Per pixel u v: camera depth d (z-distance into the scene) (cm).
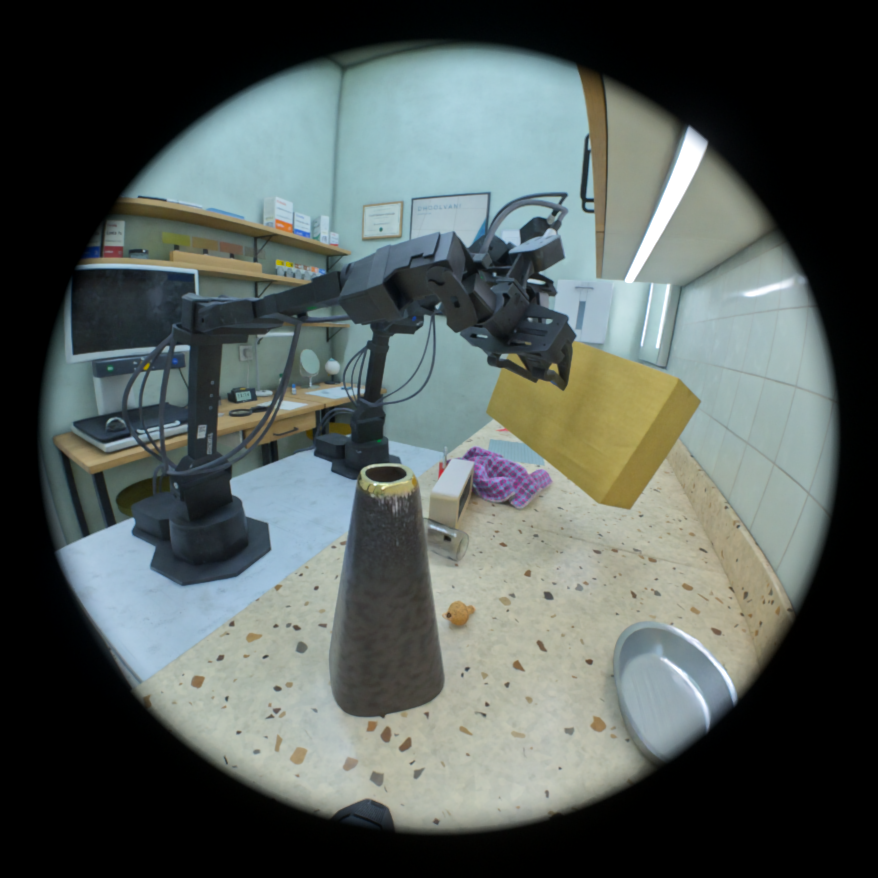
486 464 64.3
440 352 220.3
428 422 236.7
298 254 208.0
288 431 162.9
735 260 59.3
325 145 203.9
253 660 28.5
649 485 72.8
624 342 176.6
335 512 76.3
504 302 35.8
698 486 62.5
